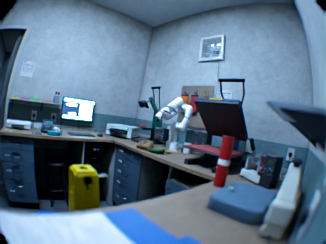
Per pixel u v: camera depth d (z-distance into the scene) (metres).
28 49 1.460
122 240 0.344
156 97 2.566
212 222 0.505
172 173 1.422
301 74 1.204
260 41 1.509
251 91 1.601
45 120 1.759
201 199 0.697
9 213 0.235
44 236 0.247
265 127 1.481
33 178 1.320
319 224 0.139
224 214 0.556
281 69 1.362
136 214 0.496
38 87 1.702
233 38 1.744
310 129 0.355
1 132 1.009
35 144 1.740
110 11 2.169
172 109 1.738
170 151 1.759
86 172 0.638
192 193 0.757
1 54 2.657
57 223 0.322
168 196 0.693
